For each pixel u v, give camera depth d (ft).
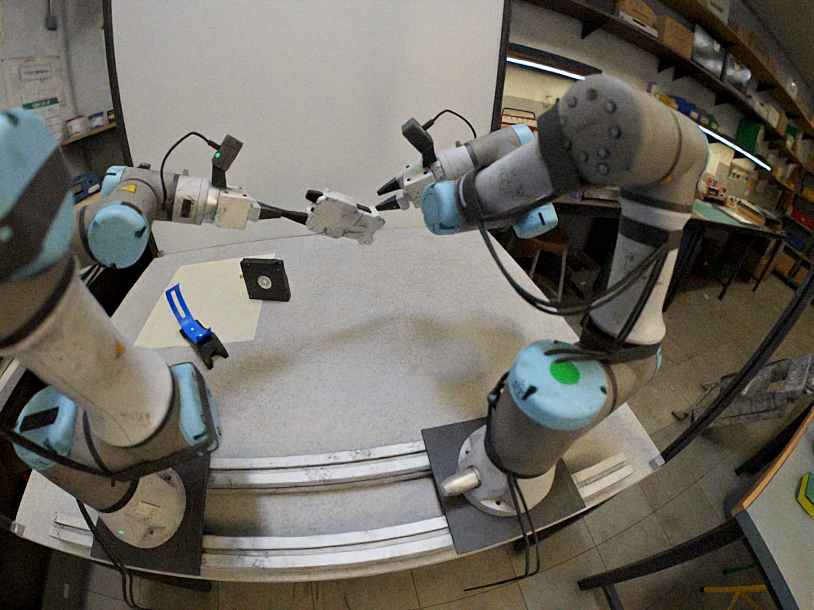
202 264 2.691
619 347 0.832
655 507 2.968
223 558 0.825
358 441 1.474
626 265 0.843
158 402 0.604
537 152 0.701
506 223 1.261
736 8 3.448
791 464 1.003
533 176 0.777
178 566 0.732
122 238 0.684
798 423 2.167
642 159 0.492
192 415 0.706
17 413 1.507
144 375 0.584
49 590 0.993
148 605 1.669
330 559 0.907
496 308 2.381
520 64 4.576
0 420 0.960
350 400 1.669
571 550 2.711
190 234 2.817
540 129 0.661
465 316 2.288
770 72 3.815
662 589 2.071
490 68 2.516
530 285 2.662
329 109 2.491
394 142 2.828
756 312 6.868
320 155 2.739
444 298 2.445
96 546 0.653
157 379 0.626
